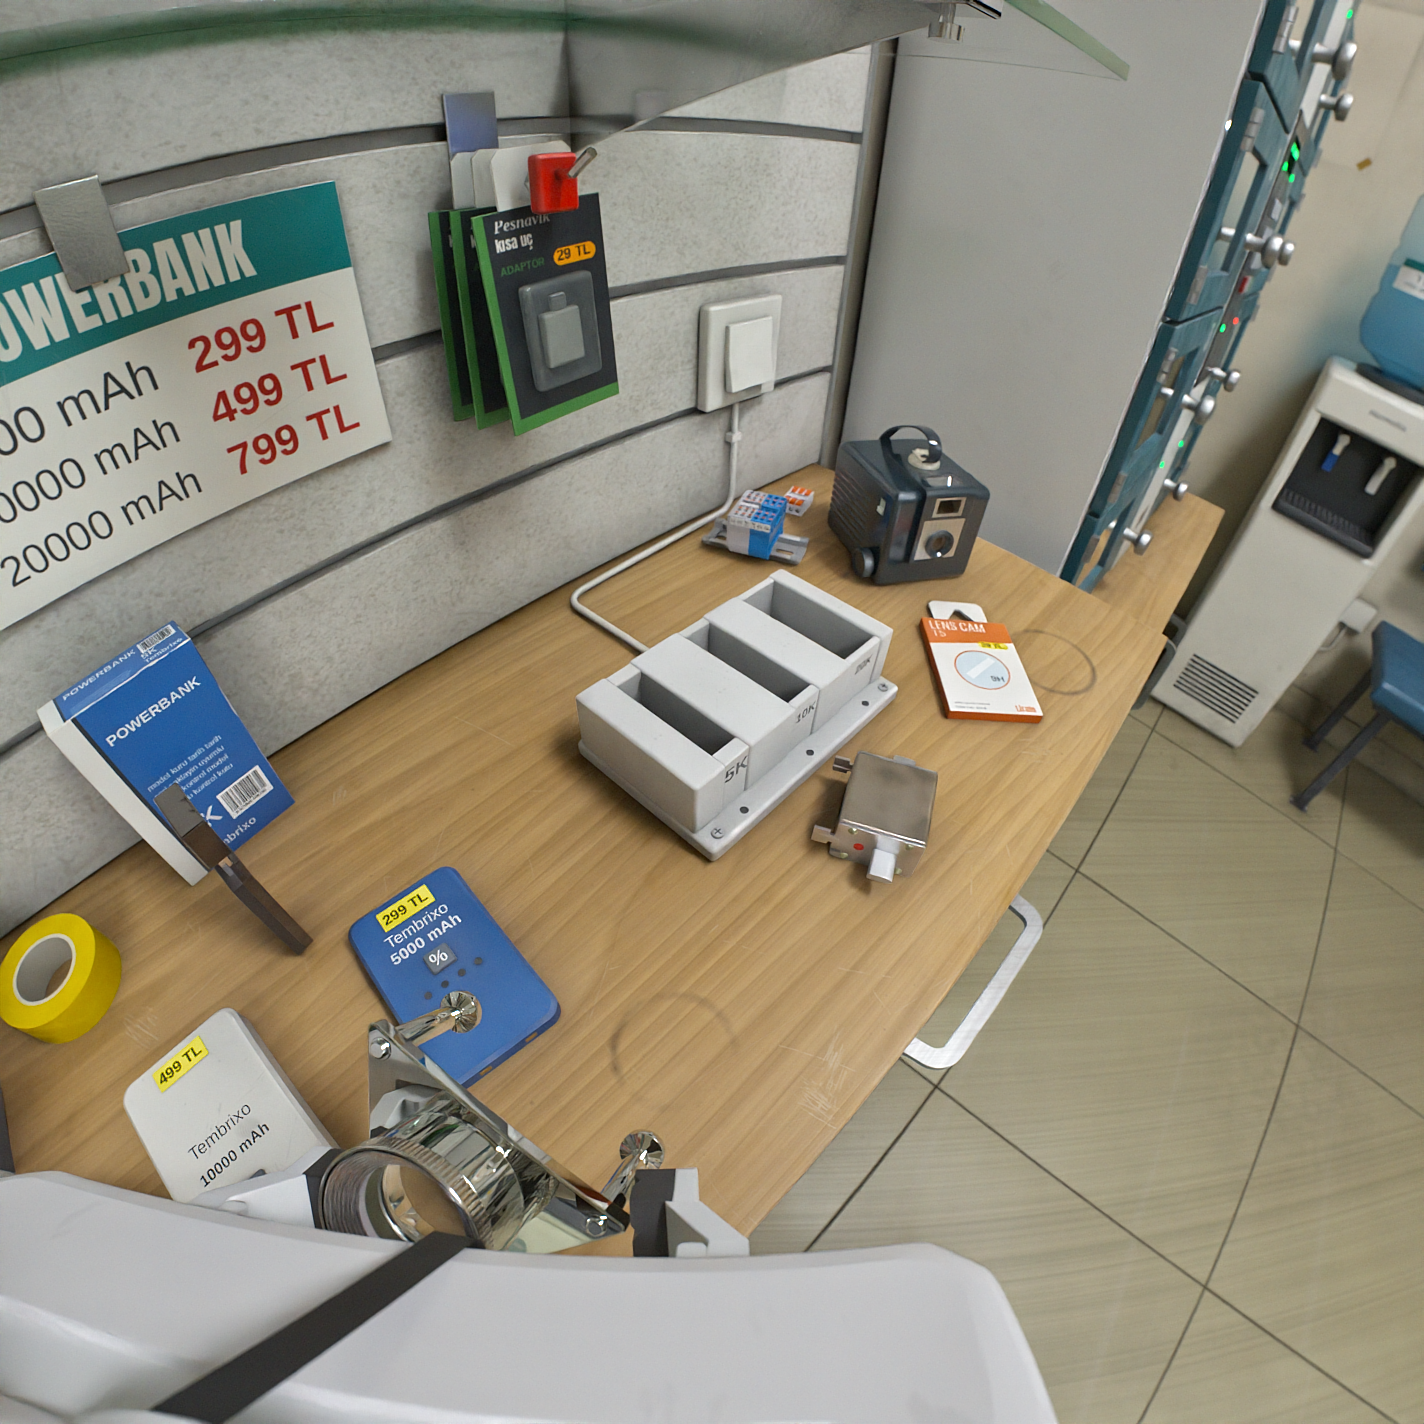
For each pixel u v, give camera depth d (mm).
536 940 307
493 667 429
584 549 478
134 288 189
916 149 428
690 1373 72
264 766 323
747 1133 253
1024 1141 994
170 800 221
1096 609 502
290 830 340
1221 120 286
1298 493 1240
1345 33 385
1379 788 1538
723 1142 251
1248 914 1278
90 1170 213
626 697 344
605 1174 240
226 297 217
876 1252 97
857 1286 88
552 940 308
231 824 319
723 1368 73
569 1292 89
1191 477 1598
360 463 315
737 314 430
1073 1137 993
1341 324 1119
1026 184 395
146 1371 61
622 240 343
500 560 426
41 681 242
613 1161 244
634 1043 277
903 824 323
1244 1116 991
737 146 350
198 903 306
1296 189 574
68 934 263
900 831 320
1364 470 1105
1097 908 1296
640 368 415
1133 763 1568
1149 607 754
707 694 347
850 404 625
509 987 278
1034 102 352
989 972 1205
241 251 210
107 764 246
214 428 246
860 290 556
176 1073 234
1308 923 1258
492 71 233
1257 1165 929
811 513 573
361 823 346
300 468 288
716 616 390
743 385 466
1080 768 389
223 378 236
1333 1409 644
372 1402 63
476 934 294
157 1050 253
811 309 497
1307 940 1229
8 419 179
